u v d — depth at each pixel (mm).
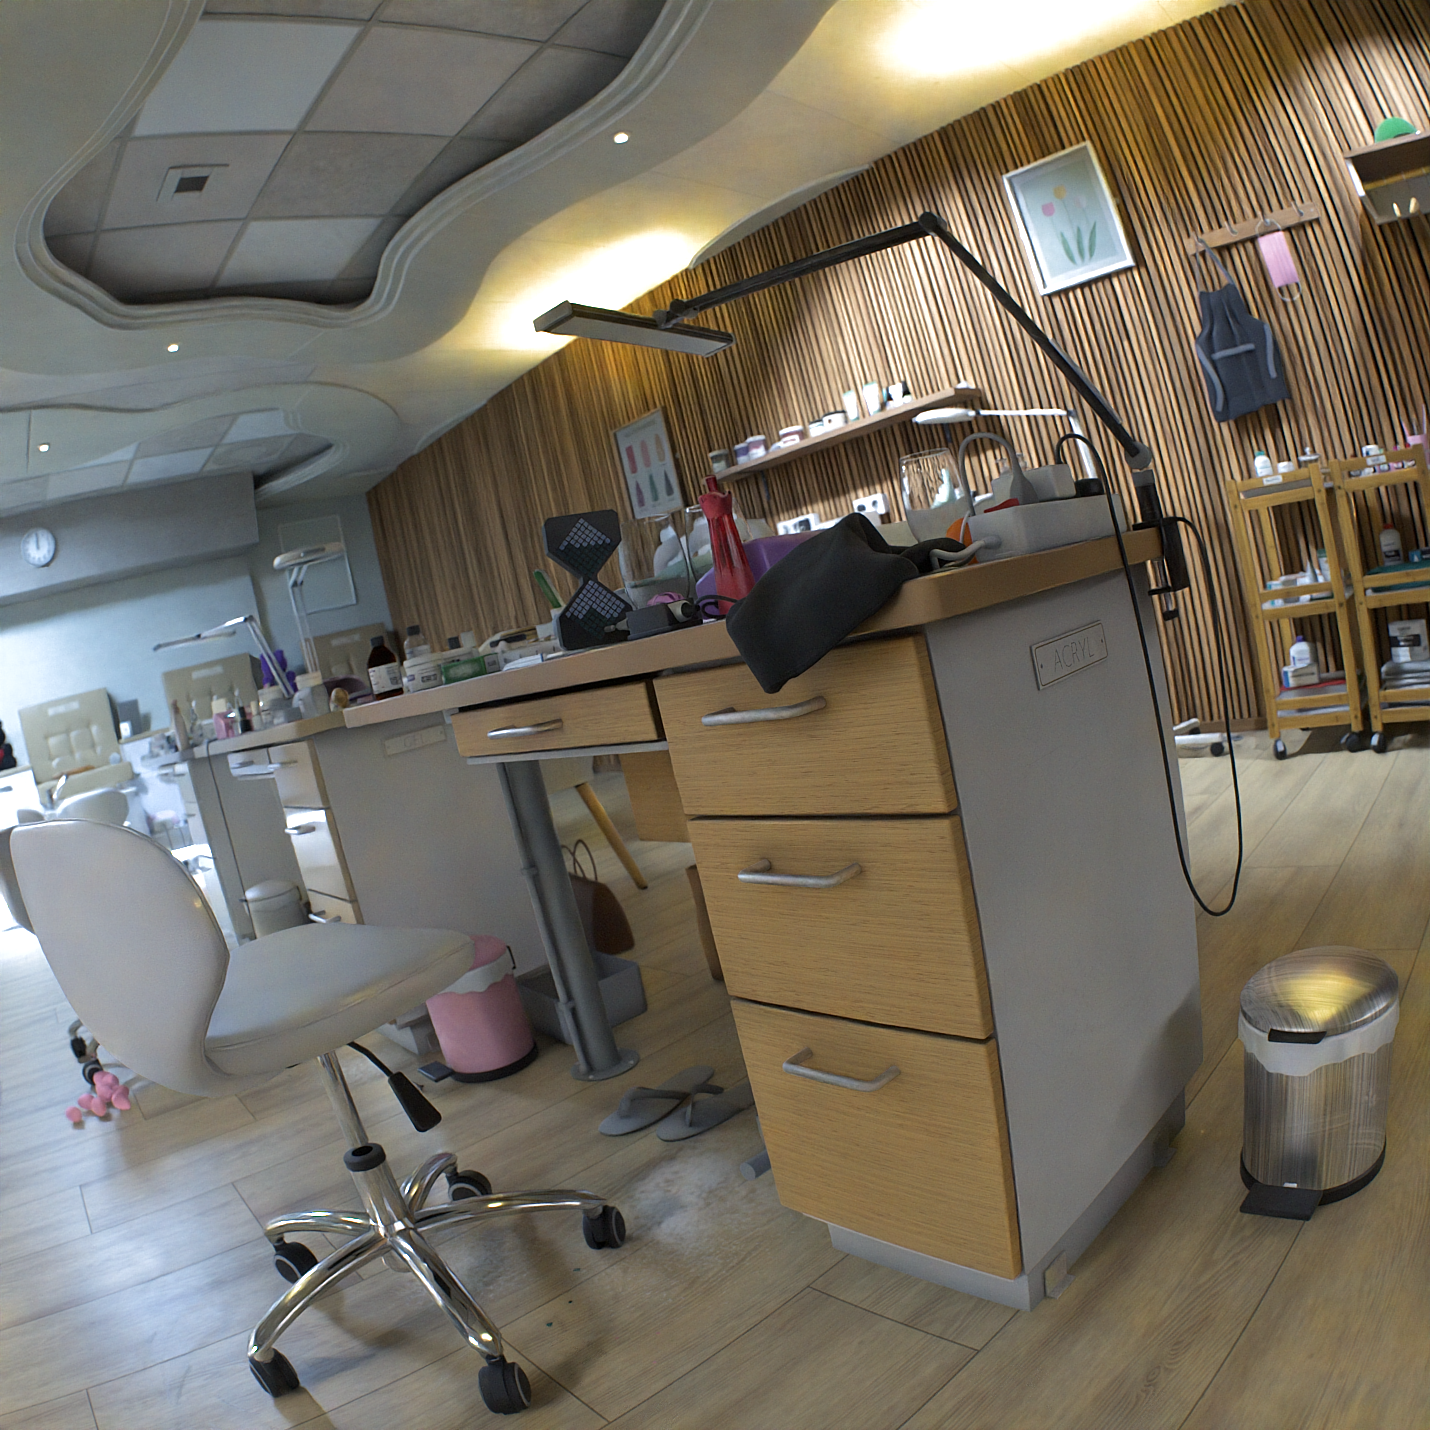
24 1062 2245
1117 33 2571
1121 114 2763
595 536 1108
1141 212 2848
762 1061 998
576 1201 1121
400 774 2014
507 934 2141
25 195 2006
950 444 3719
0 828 5133
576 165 3116
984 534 831
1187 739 2914
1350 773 2257
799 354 4163
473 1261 1168
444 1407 855
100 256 2830
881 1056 863
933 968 794
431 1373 920
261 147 2584
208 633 3466
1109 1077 909
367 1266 1174
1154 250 2861
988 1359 791
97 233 2656
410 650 1601
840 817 851
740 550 1013
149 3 1490
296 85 2302
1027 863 818
